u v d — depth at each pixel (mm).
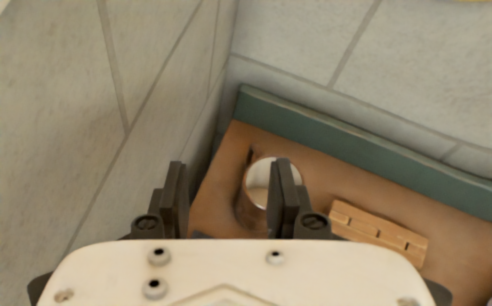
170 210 143
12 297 223
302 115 560
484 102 456
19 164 176
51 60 166
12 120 158
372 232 547
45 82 169
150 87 299
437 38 411
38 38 151
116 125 266
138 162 349
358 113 553
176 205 145
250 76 580
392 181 605
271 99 564
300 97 576
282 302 87
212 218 594
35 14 143
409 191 601
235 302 88
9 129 159
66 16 161
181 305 89
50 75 170
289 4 442
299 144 623
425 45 421
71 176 232
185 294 91
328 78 519
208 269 97
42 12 146
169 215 144
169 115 384
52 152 200
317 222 134
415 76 457
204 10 346
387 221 552
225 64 555
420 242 543
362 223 551
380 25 420
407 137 551
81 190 254
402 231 547
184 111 437
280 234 146
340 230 549
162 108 352
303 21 455
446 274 567
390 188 602
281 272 94
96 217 302
